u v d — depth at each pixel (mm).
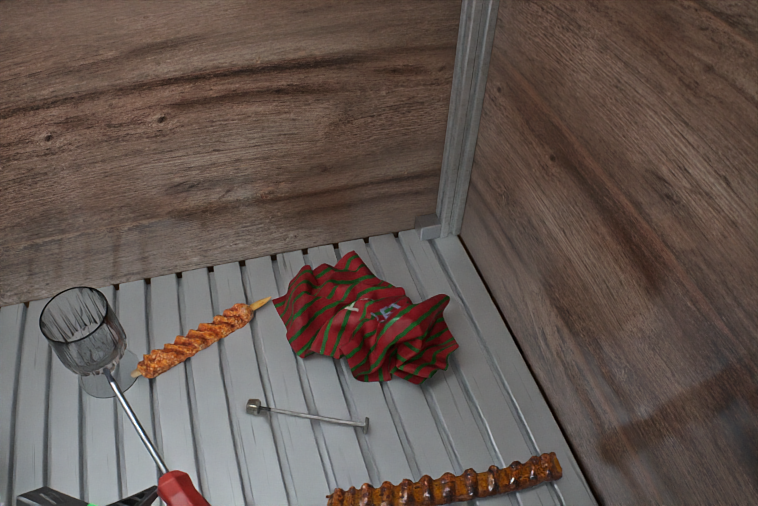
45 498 258
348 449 613
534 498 579
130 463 585
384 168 745
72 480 565
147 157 627
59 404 627
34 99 530
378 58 621
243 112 623
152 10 506
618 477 534
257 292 756
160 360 661
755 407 347
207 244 754
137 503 377
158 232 713
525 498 579
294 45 581
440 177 783
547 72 522
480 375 682
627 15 394
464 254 816
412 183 779
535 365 680
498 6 579
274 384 664
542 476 584
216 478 582
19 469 567
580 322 560
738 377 360
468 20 590
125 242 708
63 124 562
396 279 780
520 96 583
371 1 567
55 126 561
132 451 595
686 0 334
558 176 546
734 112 321
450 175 748
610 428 537
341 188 750
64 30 490
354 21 579
